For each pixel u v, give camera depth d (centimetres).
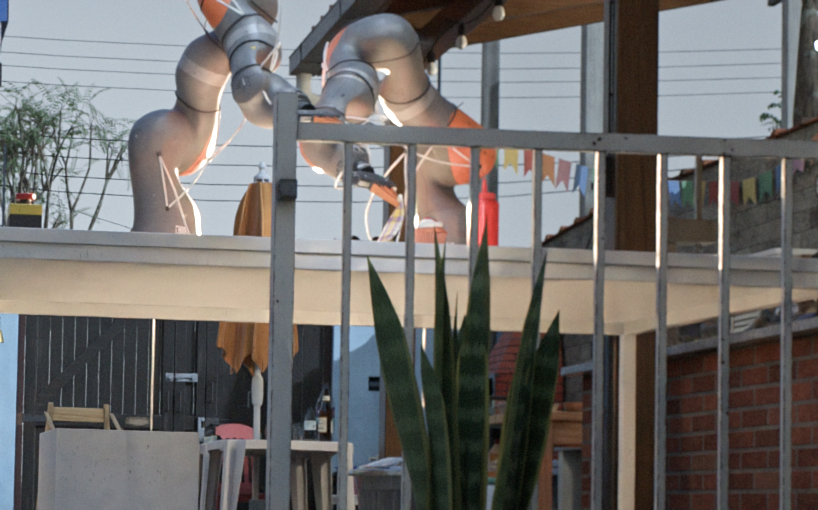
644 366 662.8
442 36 903.2
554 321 369.8
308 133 394.3
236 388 1805.9
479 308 385.2
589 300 514.6
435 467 362.8
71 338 1801.0
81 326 1802.1
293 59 999.6
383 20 528.5
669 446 688.5
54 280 502.1
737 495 630.6
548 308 537.2
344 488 391.2
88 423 1793.1
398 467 725.4
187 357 1805.6
